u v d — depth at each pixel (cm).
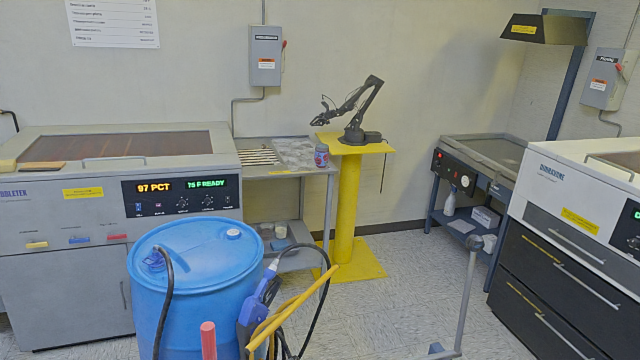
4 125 227.1
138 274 136.7
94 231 188.3
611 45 249.7
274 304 256.2
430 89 301.2
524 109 318.7
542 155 204.8
